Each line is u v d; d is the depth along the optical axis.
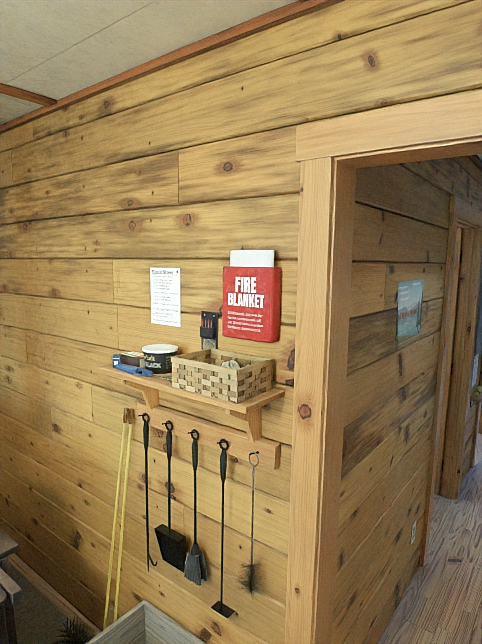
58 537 2.215
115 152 1.590
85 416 1.913
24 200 2.042
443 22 0.889
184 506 1.576
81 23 1.172
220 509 1.456
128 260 1.612
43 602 2.218
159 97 1.429
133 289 1.610
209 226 1.348
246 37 1.190
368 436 1.575
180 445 1.545
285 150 1.155
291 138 1.140
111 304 1.721
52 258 1.968
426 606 2.222
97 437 1.873
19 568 2.466
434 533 2.846
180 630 1.608
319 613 1.279
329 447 1.207
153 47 1.313
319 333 1.133
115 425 1.779
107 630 1.598
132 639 1.699
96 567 2.008
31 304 2.107
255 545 1.377
